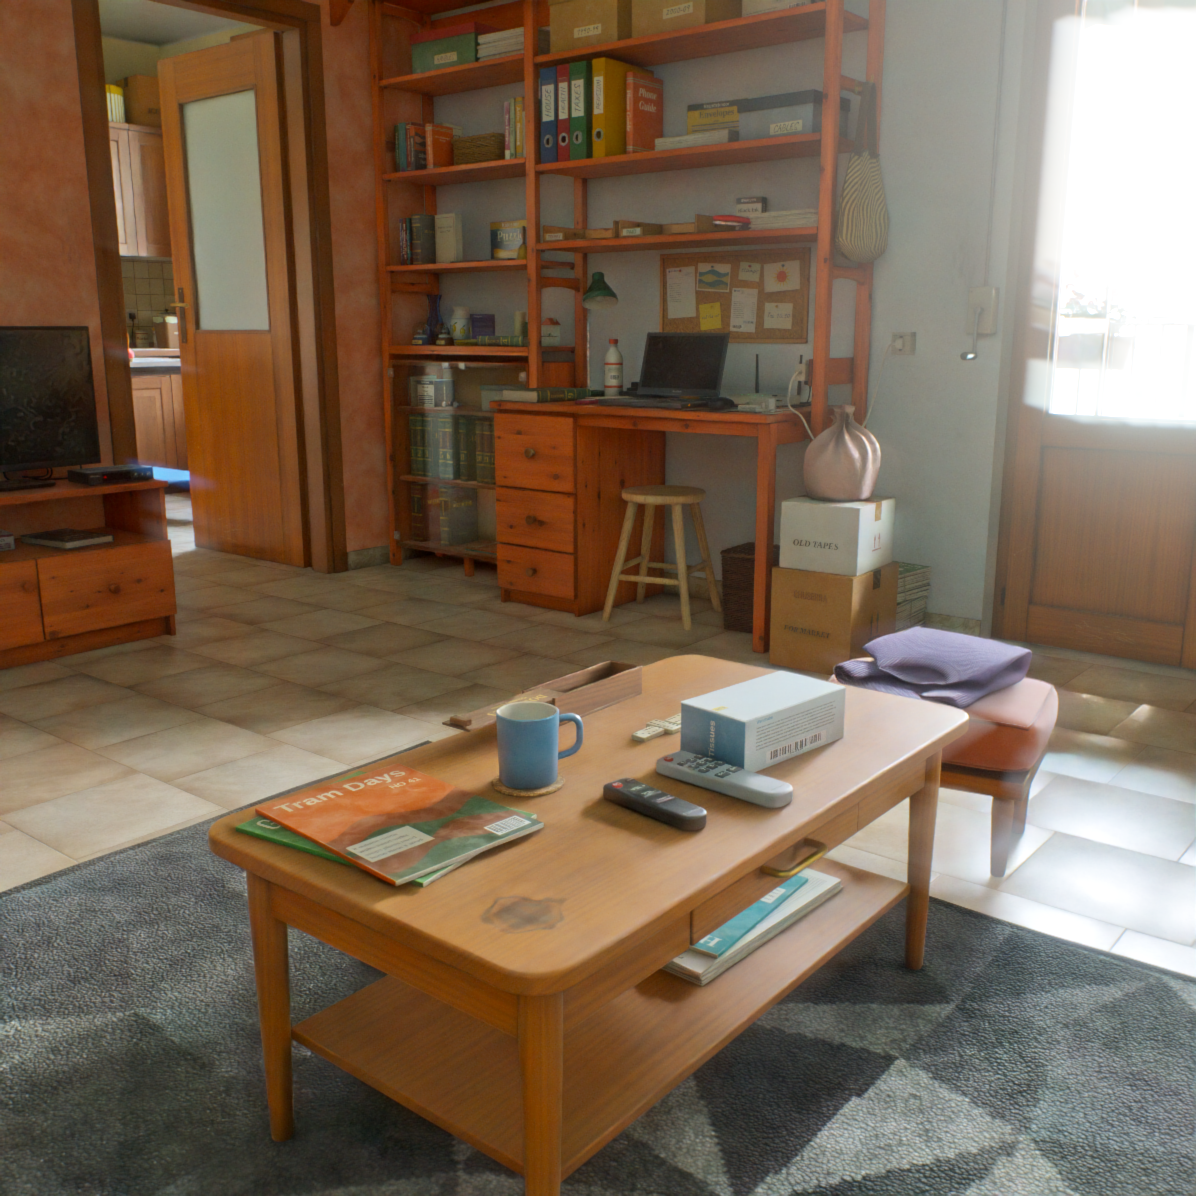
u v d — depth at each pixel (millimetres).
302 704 3227
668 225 4243
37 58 3762
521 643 3855
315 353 4746
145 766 2769
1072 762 2792
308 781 2677
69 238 3919
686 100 4178
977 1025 1727
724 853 1317
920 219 3723
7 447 3612
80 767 2762
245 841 1349
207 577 4885
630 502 4080
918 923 1856
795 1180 1413
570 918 1172
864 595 3460
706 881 1253
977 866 2251
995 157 3528
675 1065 1391
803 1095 1570
